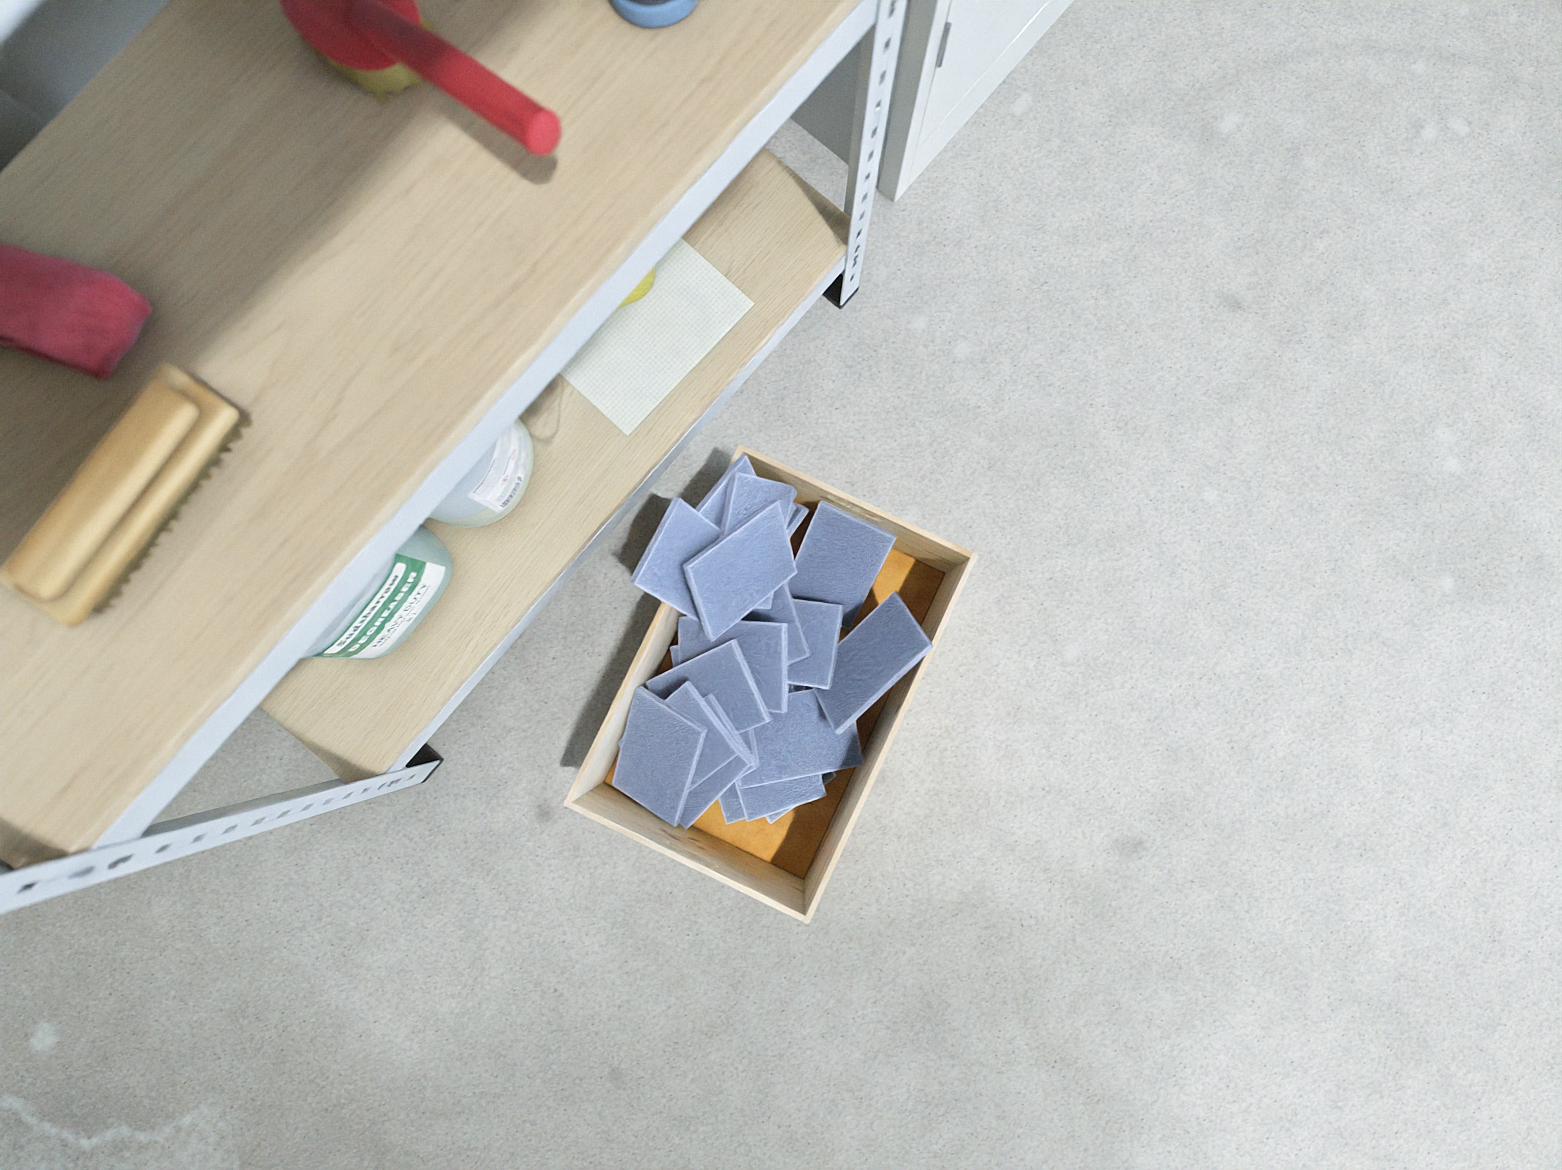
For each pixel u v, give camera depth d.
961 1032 1.100
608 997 1.103
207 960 1.106
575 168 0.590
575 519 0.984
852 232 0.978
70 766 0.555
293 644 0.595
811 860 1.104
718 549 0.957
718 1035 1.099
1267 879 1.117
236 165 0.590
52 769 0.555
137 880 1.114
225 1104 1.091
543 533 0.983
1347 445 1.166
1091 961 1.108
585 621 1.144
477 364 0.579
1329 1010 1.103
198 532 0.568
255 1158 1.085
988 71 1.124
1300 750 1.131
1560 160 1.202
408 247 0.585
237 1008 1.101
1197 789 1.127
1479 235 1.192
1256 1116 1.092
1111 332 1.179
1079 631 1.144
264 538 0.568
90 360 0.550
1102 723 1.134
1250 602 1.148
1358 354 1.177
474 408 0.576
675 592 0.951
